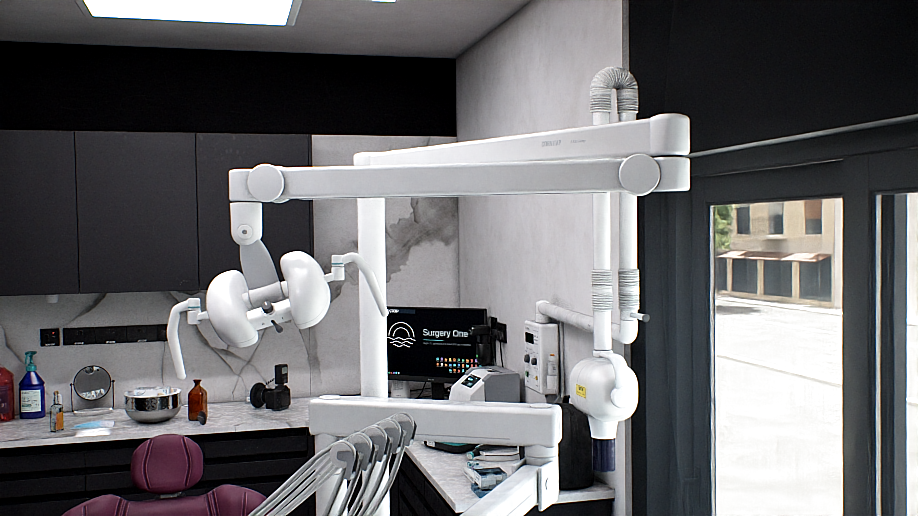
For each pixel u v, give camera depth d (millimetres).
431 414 1987
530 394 3898
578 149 1806
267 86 4759
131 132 4262
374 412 2024
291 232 4461
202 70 4675
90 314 4571
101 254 4246
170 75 4637
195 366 4706
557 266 3545
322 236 4847
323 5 3800
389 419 1320
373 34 4367
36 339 4513
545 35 3618
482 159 1935
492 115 4349
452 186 1780
